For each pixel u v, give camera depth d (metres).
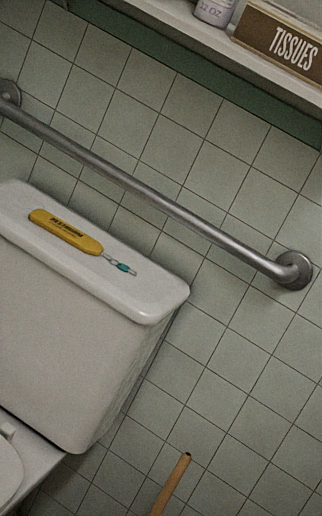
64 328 1.705
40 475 1.724
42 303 1.710
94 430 1.775
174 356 1.871
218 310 1.800
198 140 1.723
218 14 1.526
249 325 1.780
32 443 1.793
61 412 1.767
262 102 1.649
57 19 1.782
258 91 1.647
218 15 1.527
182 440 1.917
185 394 1.884
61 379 1.743
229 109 1.681
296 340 1.746
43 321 1.722
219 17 1.529
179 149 1.745
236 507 1.904
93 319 1.670
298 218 1.679
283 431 1.809
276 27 1.454
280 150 1.660
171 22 1.482
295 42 1.444
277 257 1.717
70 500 2.092
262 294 1.751
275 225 1.702
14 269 1.716
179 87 1.711
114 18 1.729
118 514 2.043
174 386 1.891
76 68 1.793
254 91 1.650
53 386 1.757
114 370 1.688
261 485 1.864
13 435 1.755
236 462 1.875
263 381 1.799
